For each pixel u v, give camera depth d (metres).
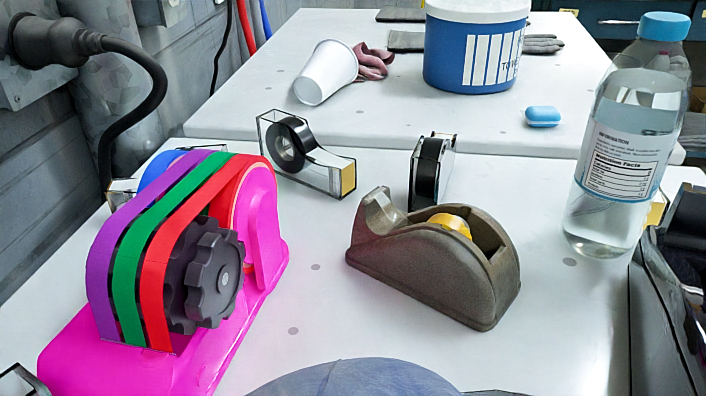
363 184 0.559
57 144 0.608
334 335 0.381
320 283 0.428
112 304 0.294
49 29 0.463
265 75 0.858
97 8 0.533
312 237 0.482
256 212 0.372
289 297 0.415
